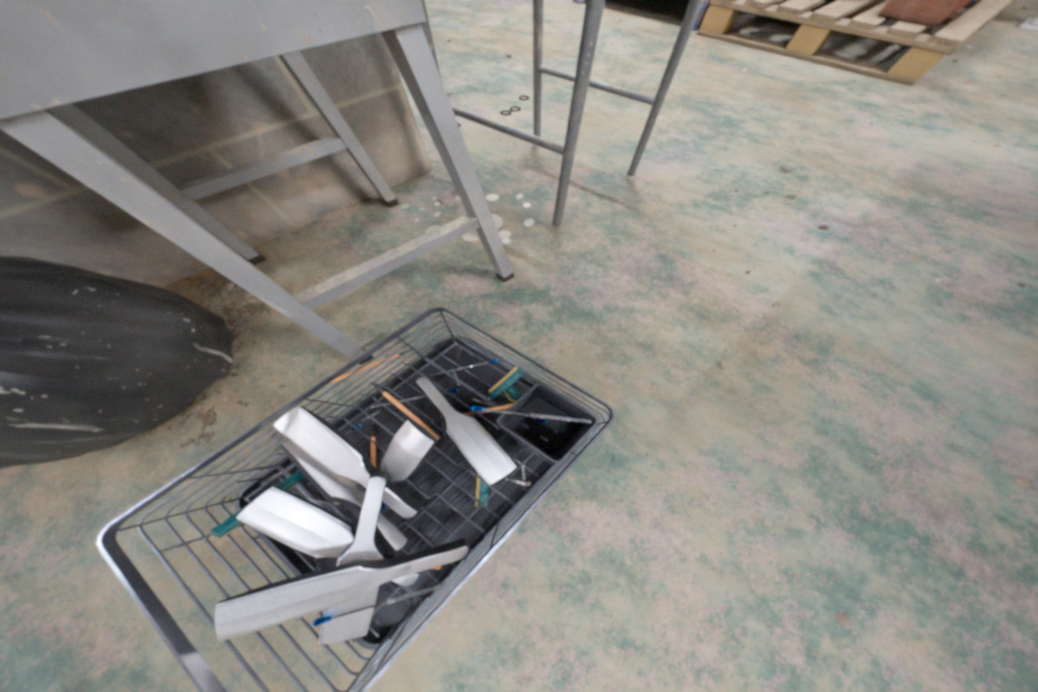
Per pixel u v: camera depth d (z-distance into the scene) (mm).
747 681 368
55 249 508
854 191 839
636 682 367
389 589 403
